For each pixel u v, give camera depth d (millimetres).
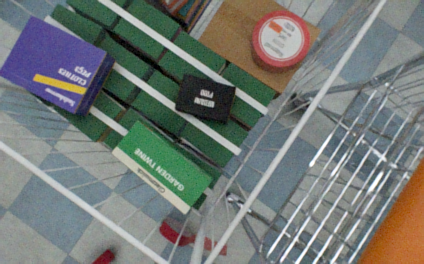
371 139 1165
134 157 479
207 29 639
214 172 538
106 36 584
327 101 1176
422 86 1180
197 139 542
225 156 540
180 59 553
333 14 1202
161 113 546
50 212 1148
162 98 547
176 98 548
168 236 1030
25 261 1135
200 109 519
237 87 549
